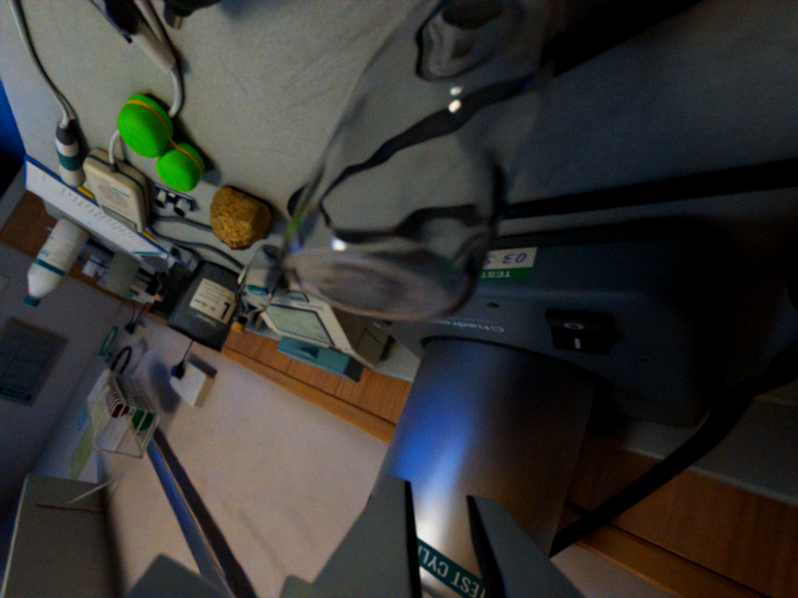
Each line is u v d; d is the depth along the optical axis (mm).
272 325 410
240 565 406
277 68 122
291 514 382
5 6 160
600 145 96
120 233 553
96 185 294
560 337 131
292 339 405
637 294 102
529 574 67
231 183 220
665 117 83
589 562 202
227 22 114
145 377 1007
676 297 96
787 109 72
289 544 367
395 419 330
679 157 90
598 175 104
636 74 78
